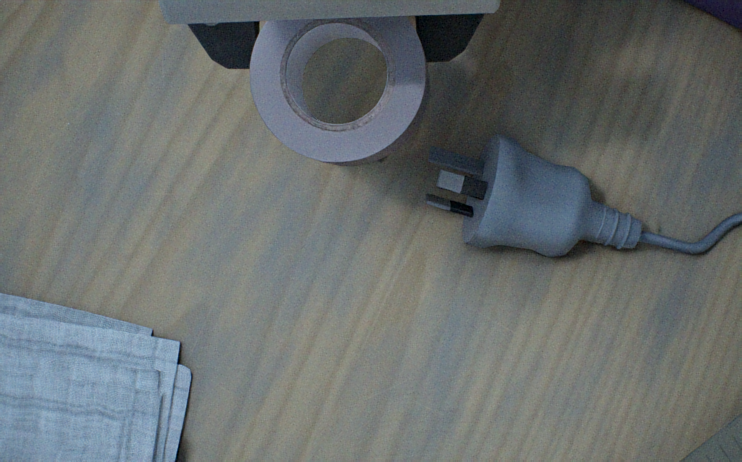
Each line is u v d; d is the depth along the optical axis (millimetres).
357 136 550
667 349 633
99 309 622
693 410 628
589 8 667
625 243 628
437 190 643
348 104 650
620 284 638
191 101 645
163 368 613
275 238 633
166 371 613
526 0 666
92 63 646
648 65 663
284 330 624
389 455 615
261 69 552
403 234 637
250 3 459
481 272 636
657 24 668
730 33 669
